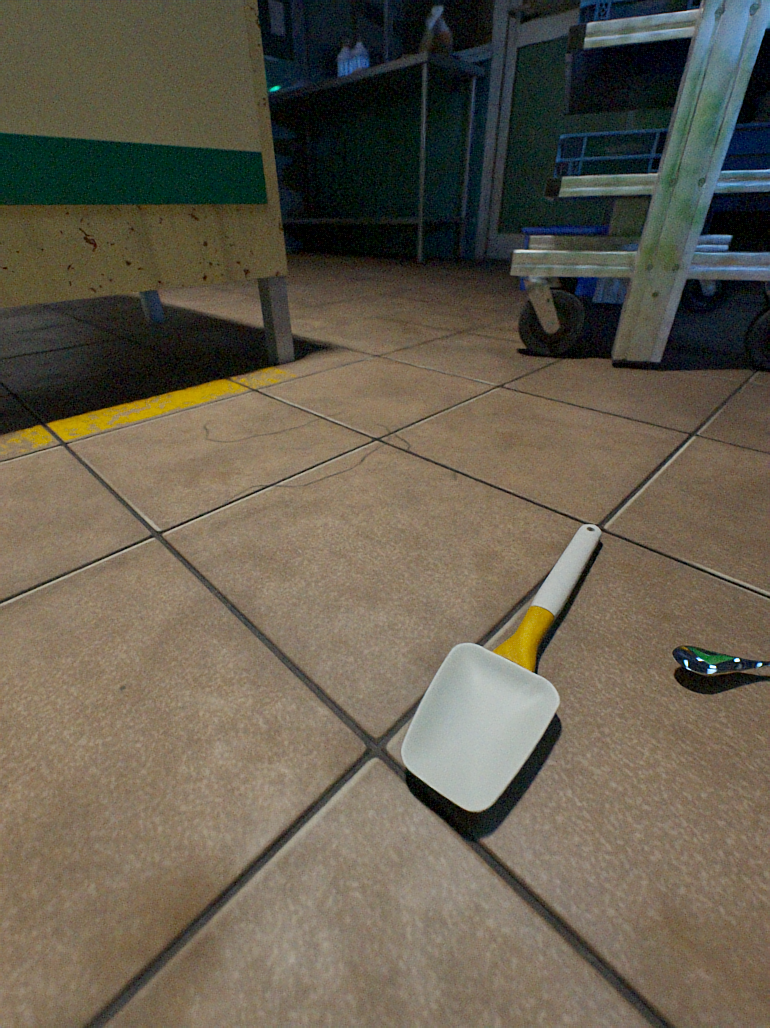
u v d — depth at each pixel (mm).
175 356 994
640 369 861
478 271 2275
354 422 667
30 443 621
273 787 245
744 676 297
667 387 774
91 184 607
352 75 2400
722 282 1246
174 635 334
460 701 277
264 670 307
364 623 341
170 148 653
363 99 2809
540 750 259
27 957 190
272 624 342
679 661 291
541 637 312
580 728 269
